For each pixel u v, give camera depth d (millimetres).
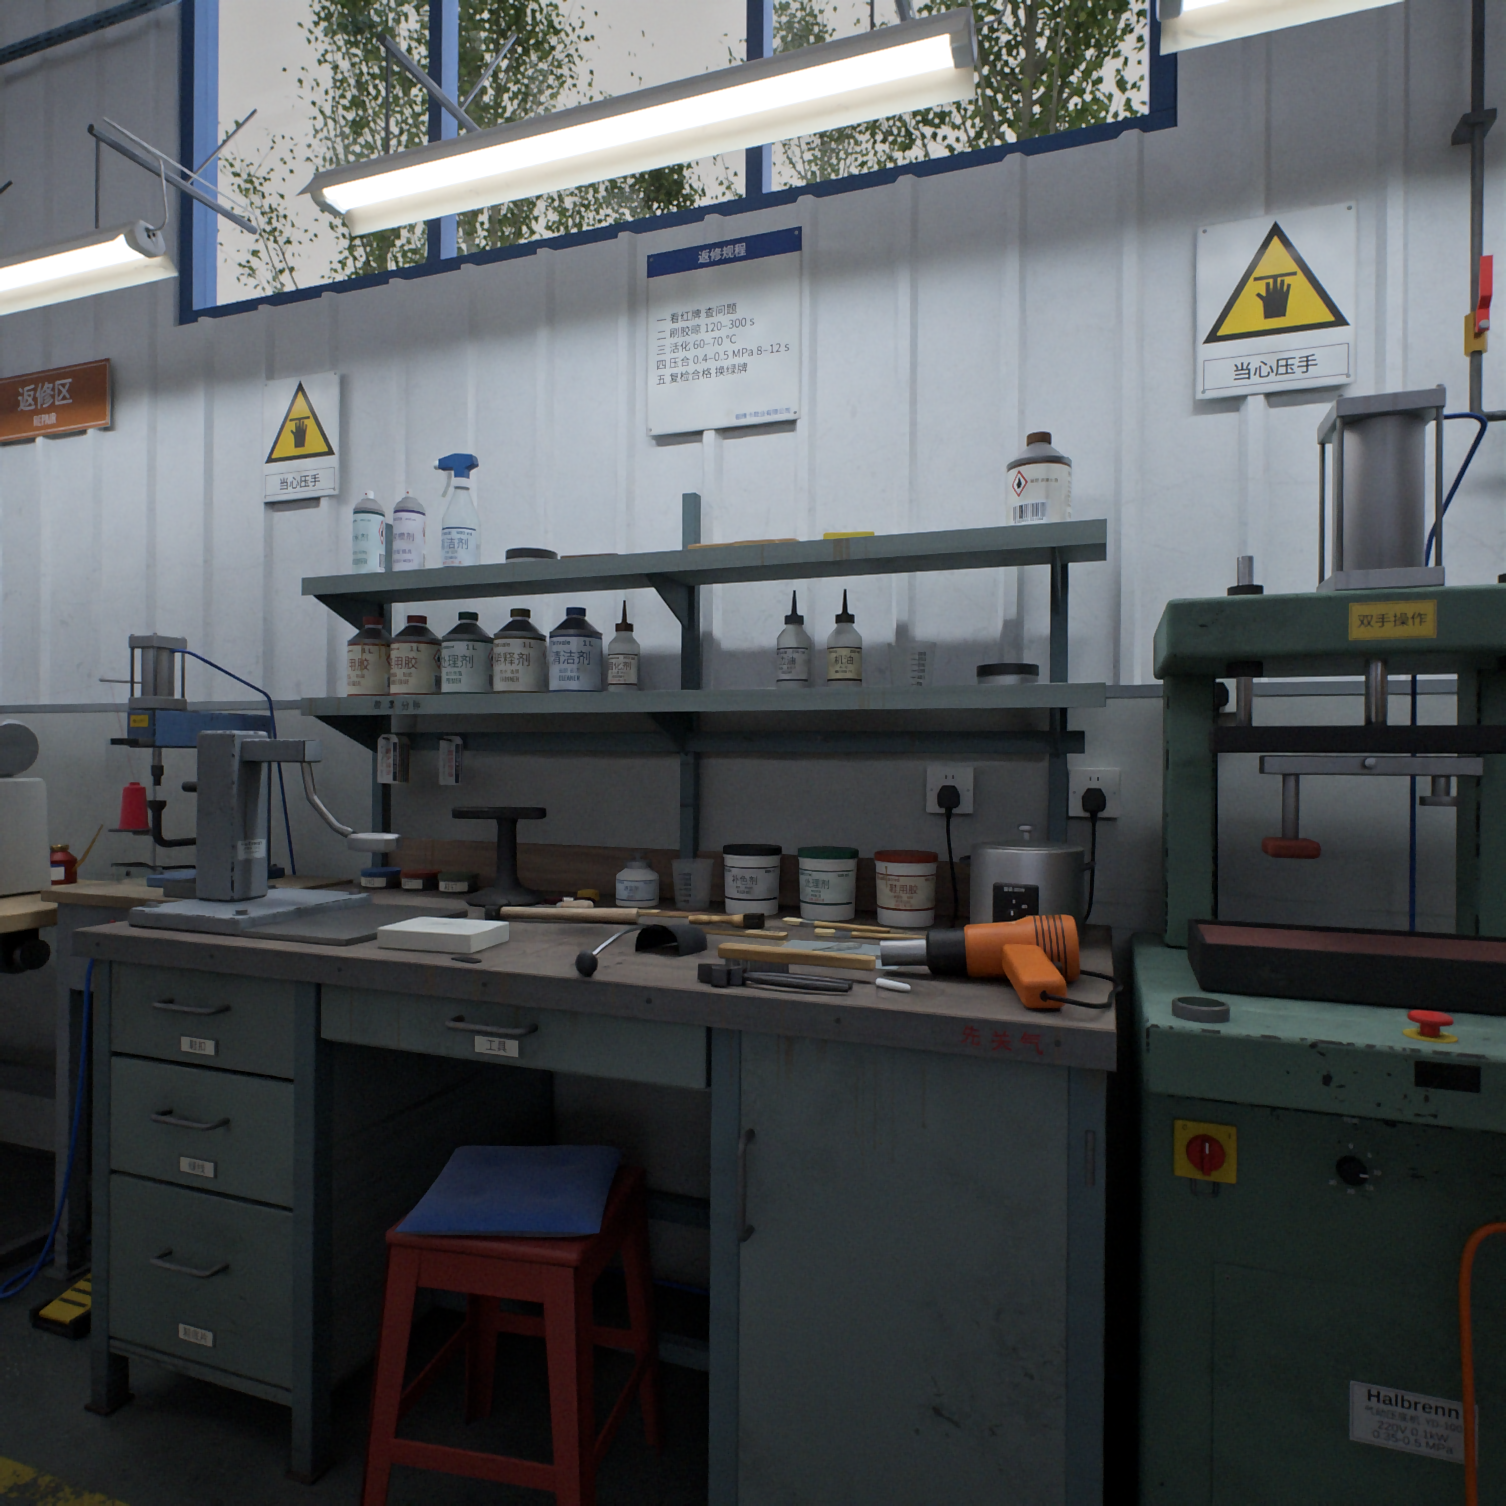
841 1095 1171
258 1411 1604
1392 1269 1079
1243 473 1652
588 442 2099
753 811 1947
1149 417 1712
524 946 1470
